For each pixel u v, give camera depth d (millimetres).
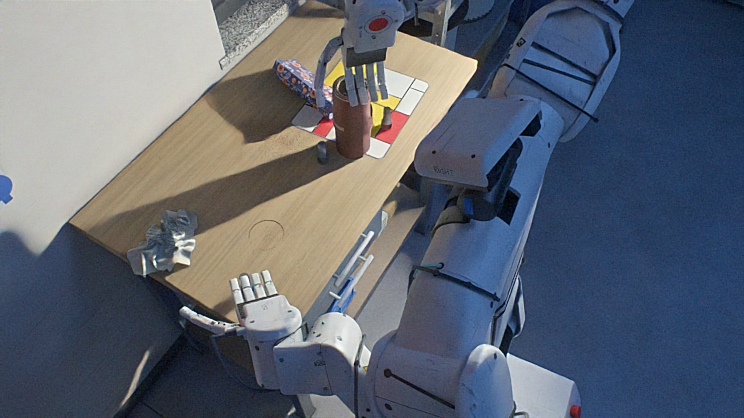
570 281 2154
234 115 1431
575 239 2267
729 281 2158
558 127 743
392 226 2040
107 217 1243
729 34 3055
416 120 1424
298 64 1501
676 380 1930
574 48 729
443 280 593
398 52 1579
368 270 1933
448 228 645
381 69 987
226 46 1511
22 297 1219
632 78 2836
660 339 2017
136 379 1800
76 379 1517
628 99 2746
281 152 1358
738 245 2254
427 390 561
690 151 2550
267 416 1852
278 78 1509
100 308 1479
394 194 2028
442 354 575
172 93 1370
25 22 957
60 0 998
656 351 1991
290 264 1177
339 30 1636
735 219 2329
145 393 1892
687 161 2514
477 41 2196
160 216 1246
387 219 2014
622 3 702
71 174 1195
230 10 1580
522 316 1047
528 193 682
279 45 1594
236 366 1950
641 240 2266
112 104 1214
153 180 1305
